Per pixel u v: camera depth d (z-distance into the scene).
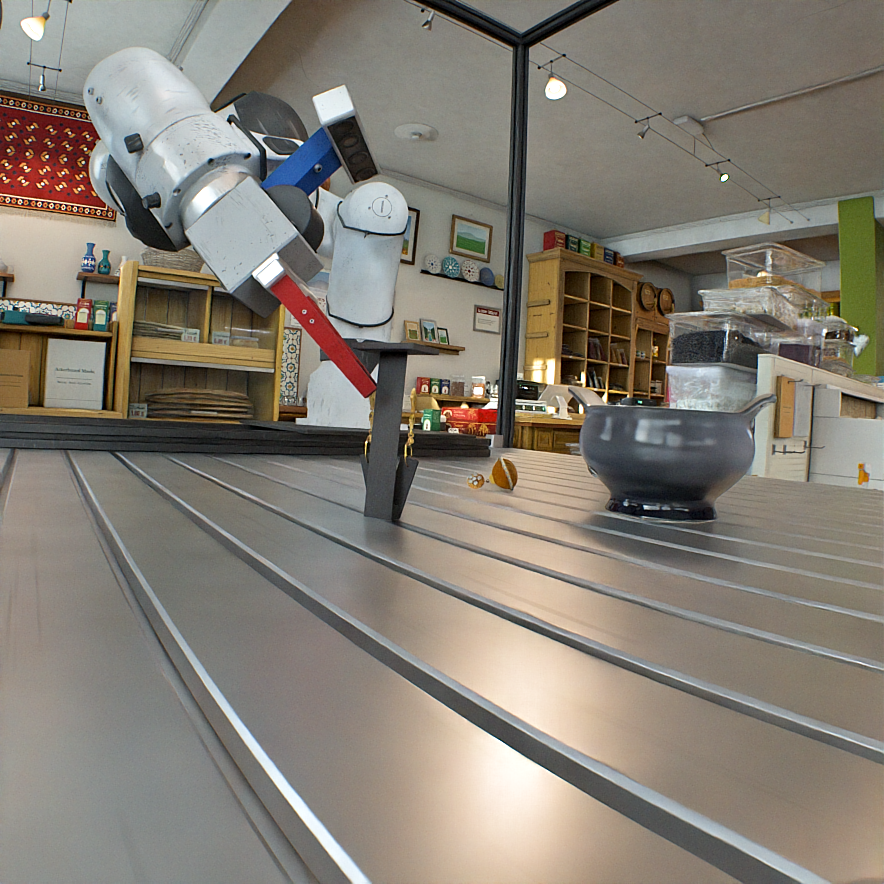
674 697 0.147
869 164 4.016
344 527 0.358
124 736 0.112
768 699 0.143
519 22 3.008
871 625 0.197
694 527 0.416
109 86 0.410
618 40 3.067
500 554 0.313
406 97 3.979
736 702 0.147
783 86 3.232
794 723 0.133
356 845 0.088
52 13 2.853
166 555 0.260
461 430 4.112
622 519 0.442
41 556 0.233
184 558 0.258
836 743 0.123
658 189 5.262
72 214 3.905
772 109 3.530
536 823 0.096
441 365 5.844
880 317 4.591
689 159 4.530
